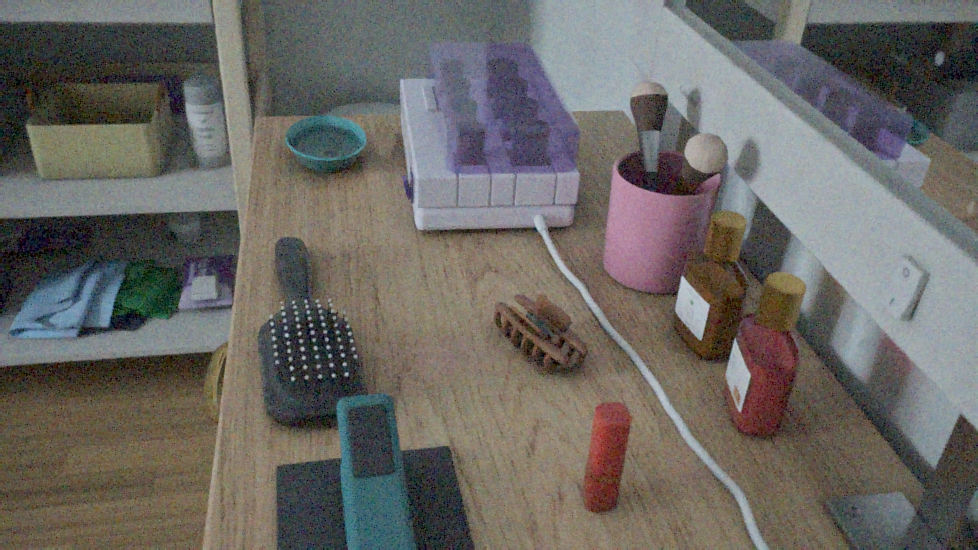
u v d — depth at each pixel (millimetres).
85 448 1571
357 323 676
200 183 1519
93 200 1447
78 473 1520
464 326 680
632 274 727
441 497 526
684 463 566
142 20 1288
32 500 1465
